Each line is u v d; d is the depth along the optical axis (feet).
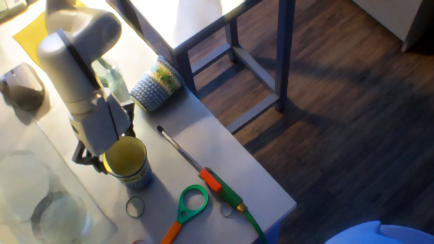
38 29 4.296
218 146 3.701
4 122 3.945
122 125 3.209
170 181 3.619
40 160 3.777
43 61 2.646
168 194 3.579
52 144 3.826
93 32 2.729
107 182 3.657
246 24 7.718
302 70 7.294
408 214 6.285
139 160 3.651
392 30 7.050
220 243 3.400
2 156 3.820
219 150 3.687
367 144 6.730
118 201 3.588
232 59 7.336
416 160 6.574
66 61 2.652
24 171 3.750
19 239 3.529
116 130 3.165
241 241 3.394
